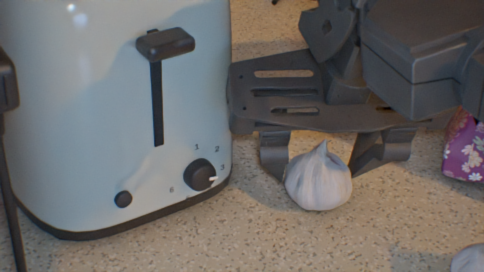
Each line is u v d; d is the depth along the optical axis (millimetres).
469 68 385
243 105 554
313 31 515
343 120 555
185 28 564
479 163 672
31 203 612
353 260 611
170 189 621
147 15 544
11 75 425
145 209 618
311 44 524
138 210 615
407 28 401
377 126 556
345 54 516
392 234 635
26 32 530
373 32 410
